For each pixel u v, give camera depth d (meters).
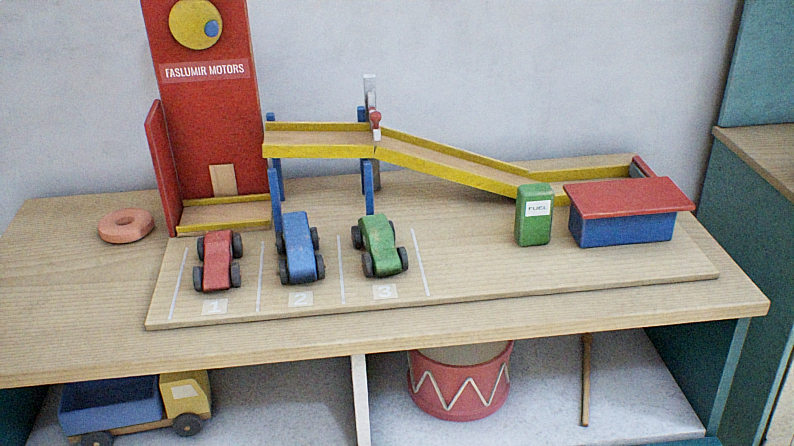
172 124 1.022
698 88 1.218
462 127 1.208
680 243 0.974
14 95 1.099
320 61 1.123
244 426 1.071
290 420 1.078
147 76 1.106
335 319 0.878
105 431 1.024
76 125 1.134
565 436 1.036
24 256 1.017
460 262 0.951
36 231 1.073
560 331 0.871
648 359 1.166
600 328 0.875
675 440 1.043
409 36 1.117
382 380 1.144
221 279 0.900
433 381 1.038
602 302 0.890
